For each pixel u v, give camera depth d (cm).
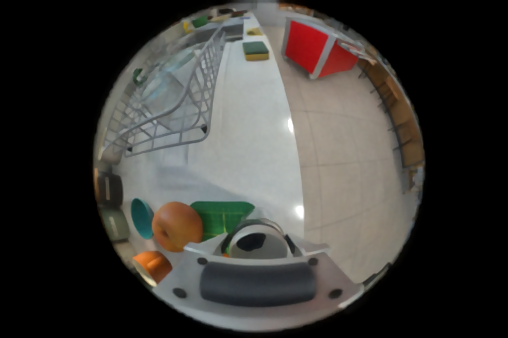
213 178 20.7
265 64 25.8
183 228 12.7
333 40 51.9
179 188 20.3
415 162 69.2
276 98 23.6
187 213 14.6
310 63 106.8
